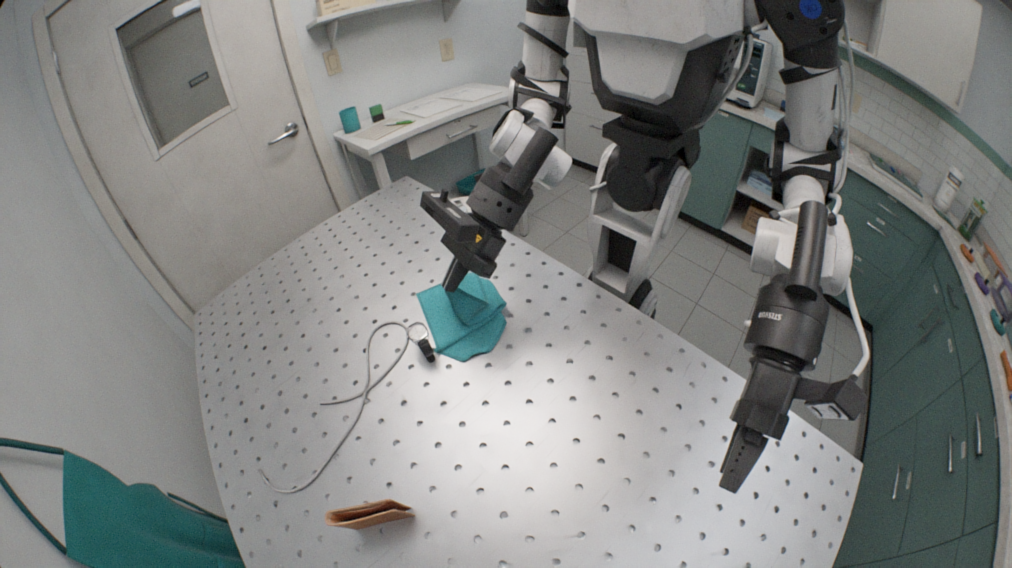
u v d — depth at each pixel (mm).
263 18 724
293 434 471
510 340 602
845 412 171
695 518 358
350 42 1059
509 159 454
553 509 396
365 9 879
